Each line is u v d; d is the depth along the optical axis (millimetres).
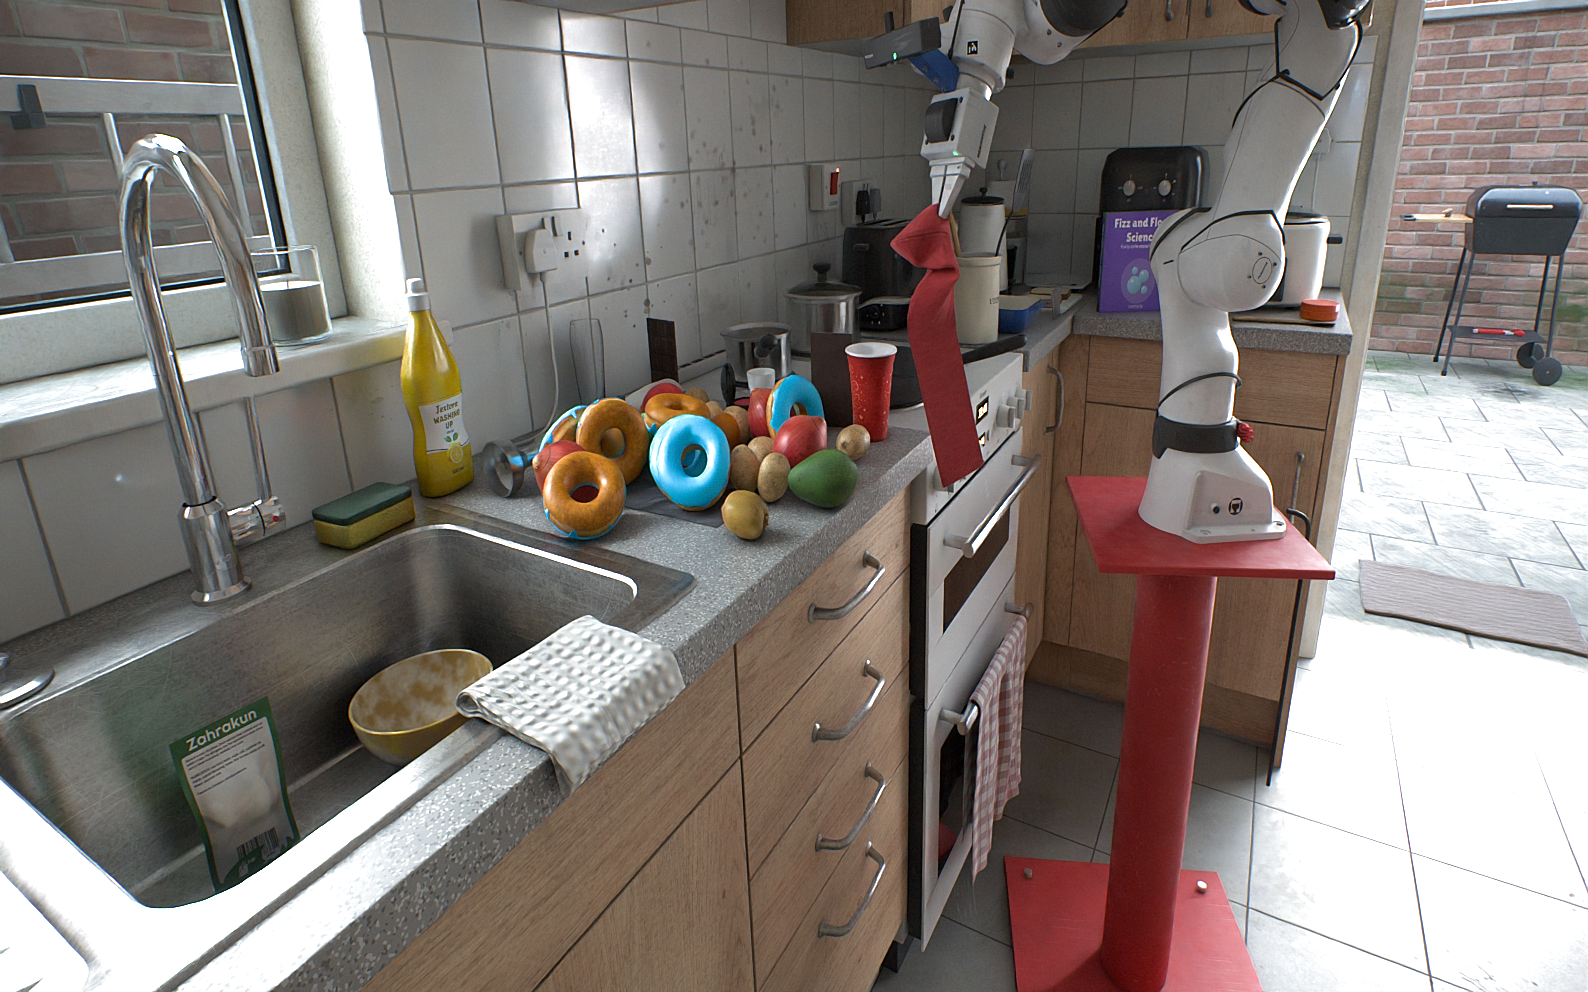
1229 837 1898
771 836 1013
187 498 807
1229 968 1584
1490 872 1786
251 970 454
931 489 1305
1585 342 5337
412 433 1125
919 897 1538
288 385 948
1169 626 1325
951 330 1093
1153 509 1302
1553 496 3547
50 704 696
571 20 1284
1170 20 2014
